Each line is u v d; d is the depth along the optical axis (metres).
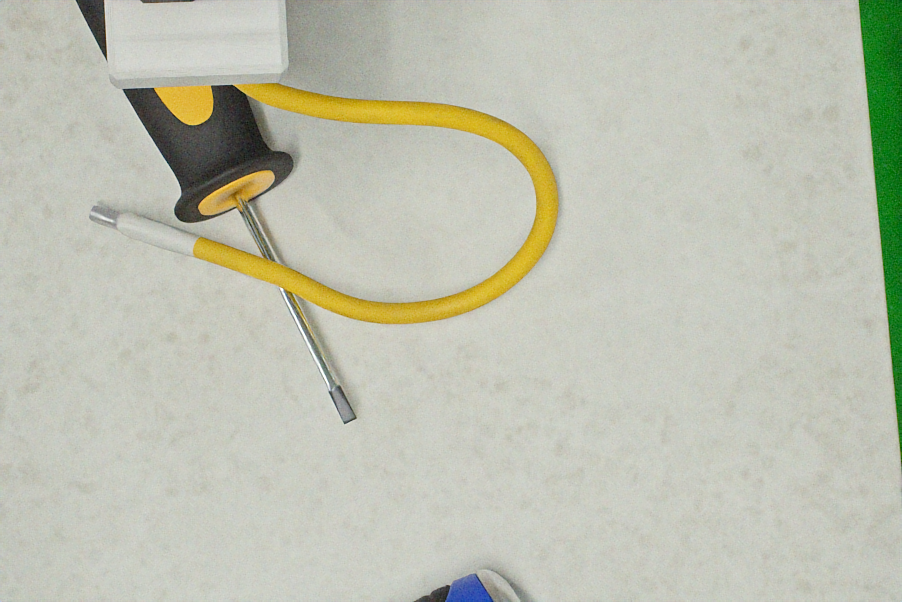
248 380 0.634
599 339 0.635
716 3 0.654
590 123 0.648
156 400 0.633
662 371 0.633
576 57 0.651
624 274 0.639
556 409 0.632
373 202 0.644
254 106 0.649
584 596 0.622
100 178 0.646
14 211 0.644
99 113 0.650
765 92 0.649
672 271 0.639
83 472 0.629
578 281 0.639
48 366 0.635
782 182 0.644
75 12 0.655
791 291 0.638
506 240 0.641
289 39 0.653
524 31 0.653
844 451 0.629
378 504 0.627
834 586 0.621
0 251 0.642
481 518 0.626
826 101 0.648
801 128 0.647
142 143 0.648
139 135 0.648
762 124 0.647
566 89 0.650
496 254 0.640
